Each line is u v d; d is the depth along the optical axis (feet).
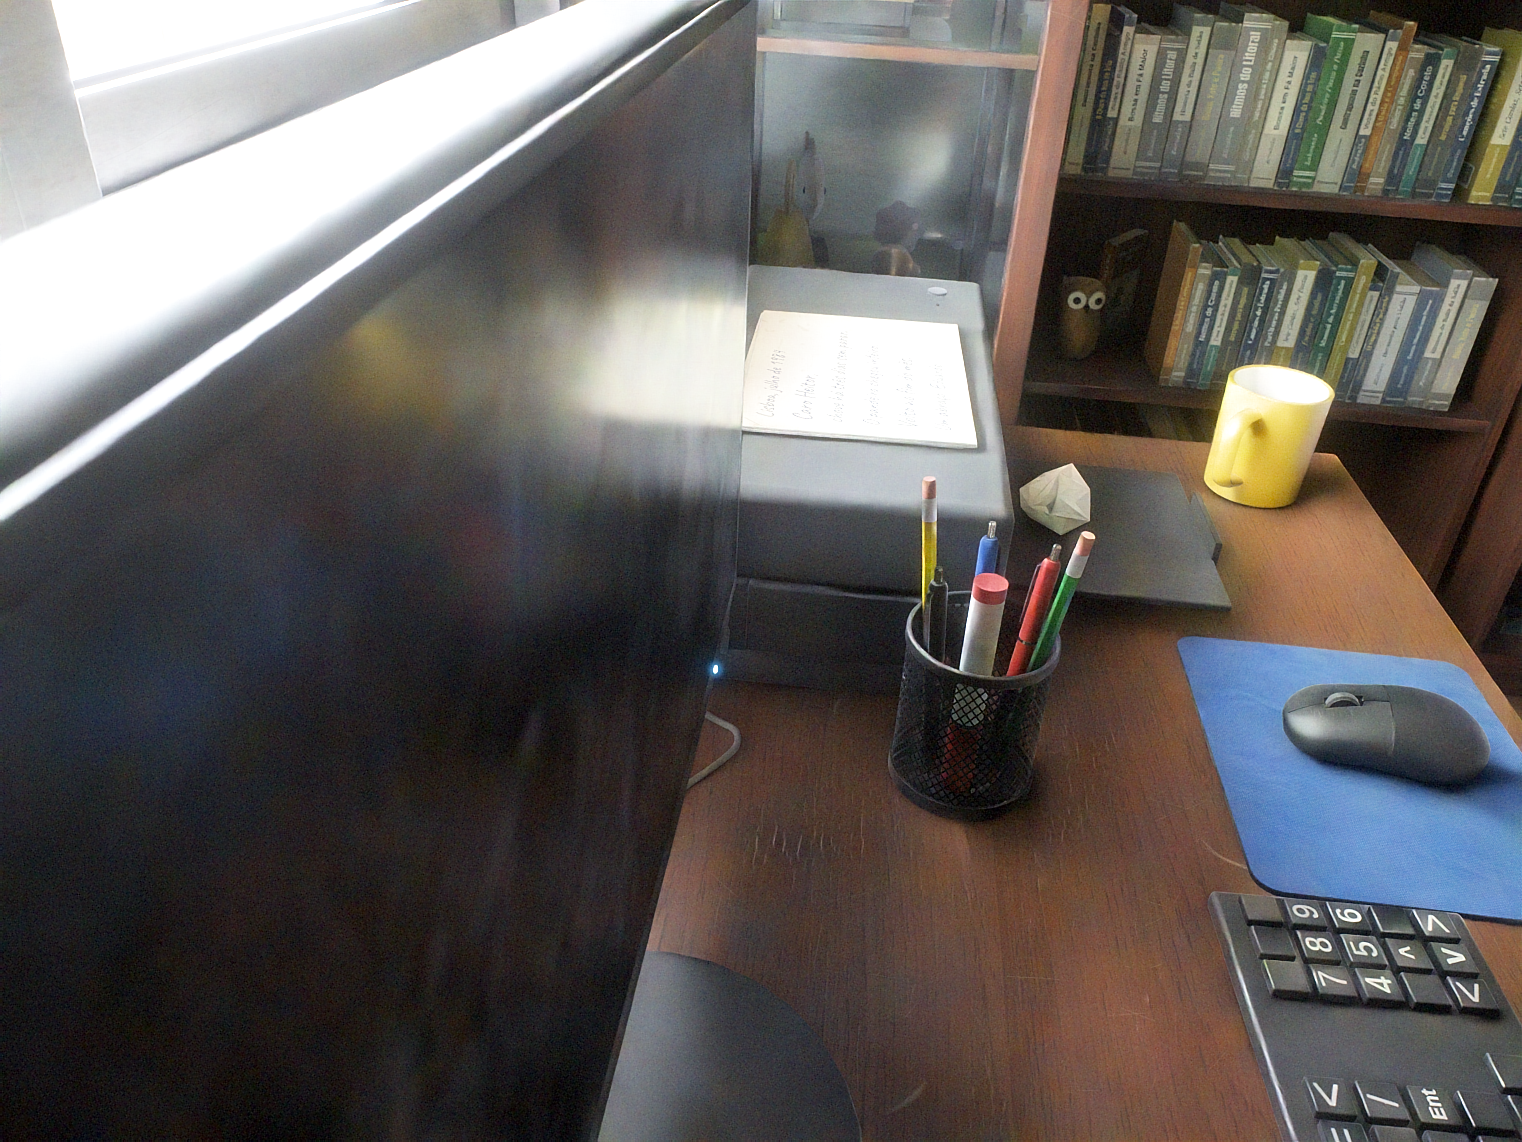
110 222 0.420
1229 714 2.337
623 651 1.009
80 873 0.298
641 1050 1.582
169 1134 0.353
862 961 1.785
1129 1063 1.655
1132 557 2.699
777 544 2.165
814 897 1.889
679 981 1.682
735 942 1.804
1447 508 6.449
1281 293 5.960
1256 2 6.089
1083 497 2.751
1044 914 1.883
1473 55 5.306
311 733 0.422
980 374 2.646
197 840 0.352
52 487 0.276
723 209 1.356
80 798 0.295
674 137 1.008
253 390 0.360
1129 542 2.759
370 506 0.453
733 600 2.243
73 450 0.290
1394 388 6.163
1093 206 6.720
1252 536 3.004
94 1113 0.314
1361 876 1.972
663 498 1.138
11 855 0.272
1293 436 3.009
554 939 0.852
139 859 0.323
